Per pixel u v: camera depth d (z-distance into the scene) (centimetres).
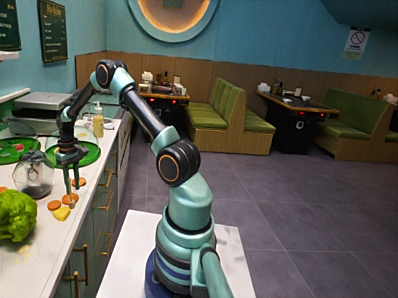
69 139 73.0
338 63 432.5
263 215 218.8
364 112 361.3
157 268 47.6
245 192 251.5
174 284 44.8
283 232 200.3
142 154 312.9
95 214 102.4
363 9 340.4
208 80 436.4
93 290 107.6
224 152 340.0
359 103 372.6
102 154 112.5
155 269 48.4
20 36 143.2
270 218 215.7
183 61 422.5
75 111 66.2
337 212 233.8
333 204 246.0
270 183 273.8
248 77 430.4
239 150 340.1
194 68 427.7
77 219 71.5
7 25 126.3
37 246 61.3
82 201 79.7
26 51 150.9
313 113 331.4
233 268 59.0
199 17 401.0
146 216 73.6
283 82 437.1
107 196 132.6
